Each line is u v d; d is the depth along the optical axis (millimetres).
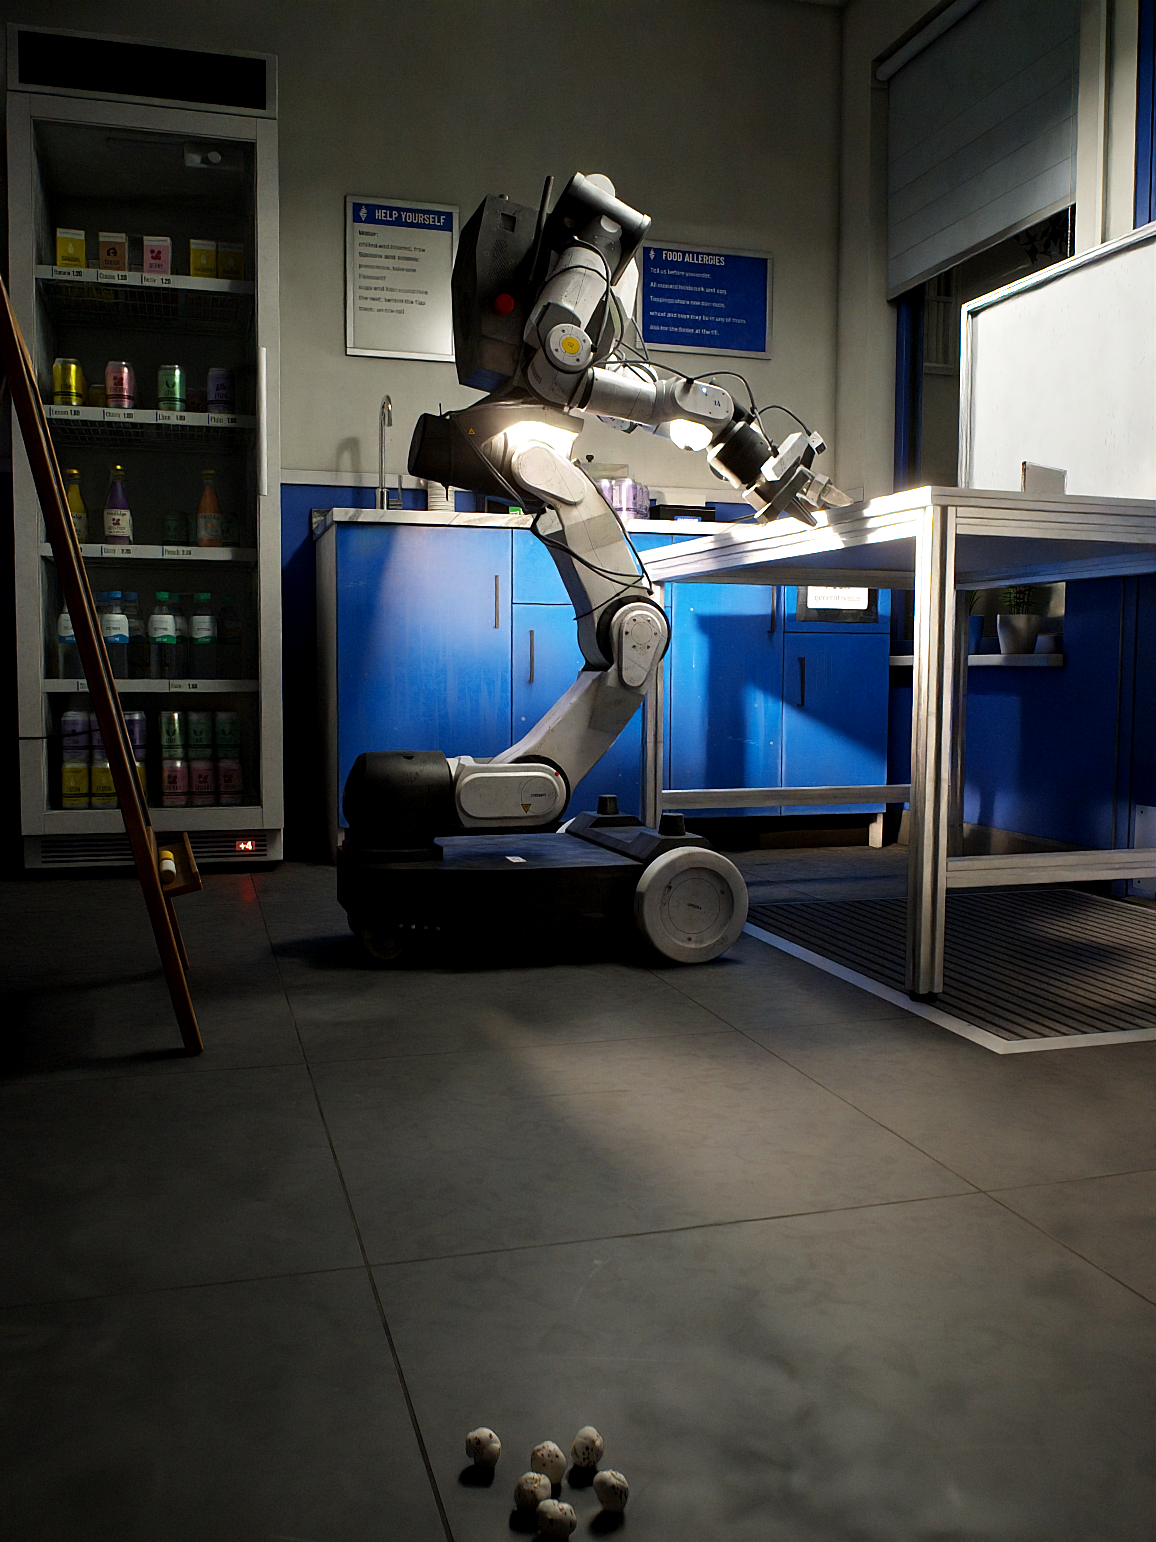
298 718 3836
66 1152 1374
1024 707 3299
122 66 2991
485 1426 881
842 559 2907
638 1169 1341
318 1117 1490
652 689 3061
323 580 3599
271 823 3215
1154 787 2864
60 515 1619
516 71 3868
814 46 4122
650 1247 1159
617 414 2136
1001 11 3399
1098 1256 1142
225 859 3224
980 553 2729
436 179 3828
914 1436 871
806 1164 1357
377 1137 1428
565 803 2415
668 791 3104
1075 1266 1123
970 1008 1966
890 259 3978
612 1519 784
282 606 3799
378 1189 1285
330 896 2928
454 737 3401
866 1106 1538
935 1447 859
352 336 3784
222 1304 1048
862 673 3714
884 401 4062
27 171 2951
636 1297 1066
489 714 3423
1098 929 2573
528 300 2290
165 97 3022
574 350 2062
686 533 3517
